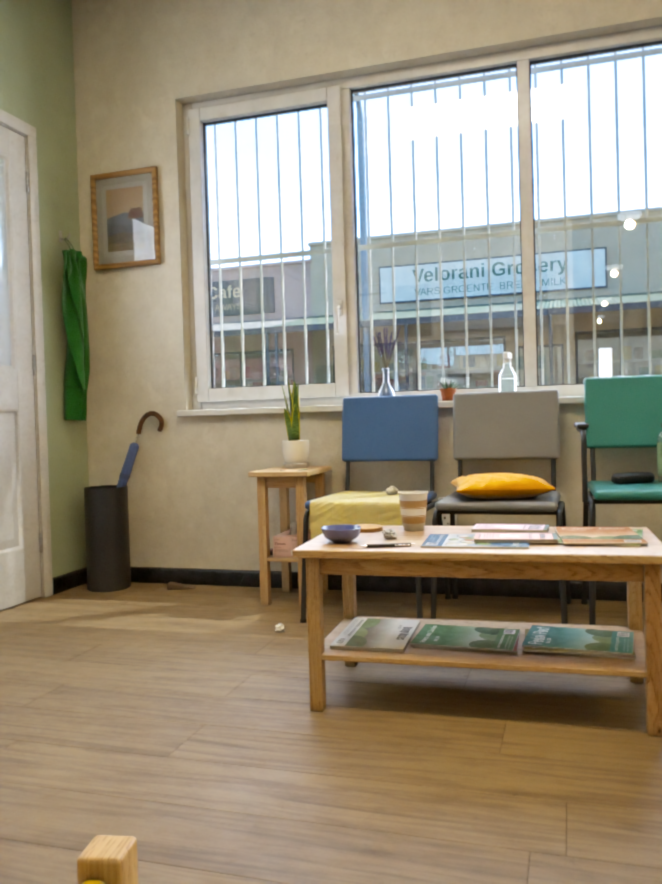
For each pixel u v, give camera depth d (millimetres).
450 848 1358
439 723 1914
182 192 3671
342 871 1299
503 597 3215
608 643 1984
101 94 3743
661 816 1444
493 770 1652
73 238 3748
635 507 3079
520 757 1711
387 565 1966
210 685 2241
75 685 2277
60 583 3571
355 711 2009
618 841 1365
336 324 3417
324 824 1452
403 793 1562
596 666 1854
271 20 3476
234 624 2912
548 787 1569
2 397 3256
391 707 2029
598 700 2035
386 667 2356
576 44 3158
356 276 3488
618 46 3130
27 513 3389
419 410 3206
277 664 2417
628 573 1816
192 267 3695
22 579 3348
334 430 3441
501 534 2044
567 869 1286
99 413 3794
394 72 3383
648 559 1769
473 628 2180
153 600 3352
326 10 3399
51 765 1741
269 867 1317
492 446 3108
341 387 3470
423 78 3372
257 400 3615
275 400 3589
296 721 1954
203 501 3640
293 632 2777
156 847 1390
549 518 3178
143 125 3680
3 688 2269
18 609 3259
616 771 1630
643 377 2963
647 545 1899
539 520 3190
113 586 3555
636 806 1484
